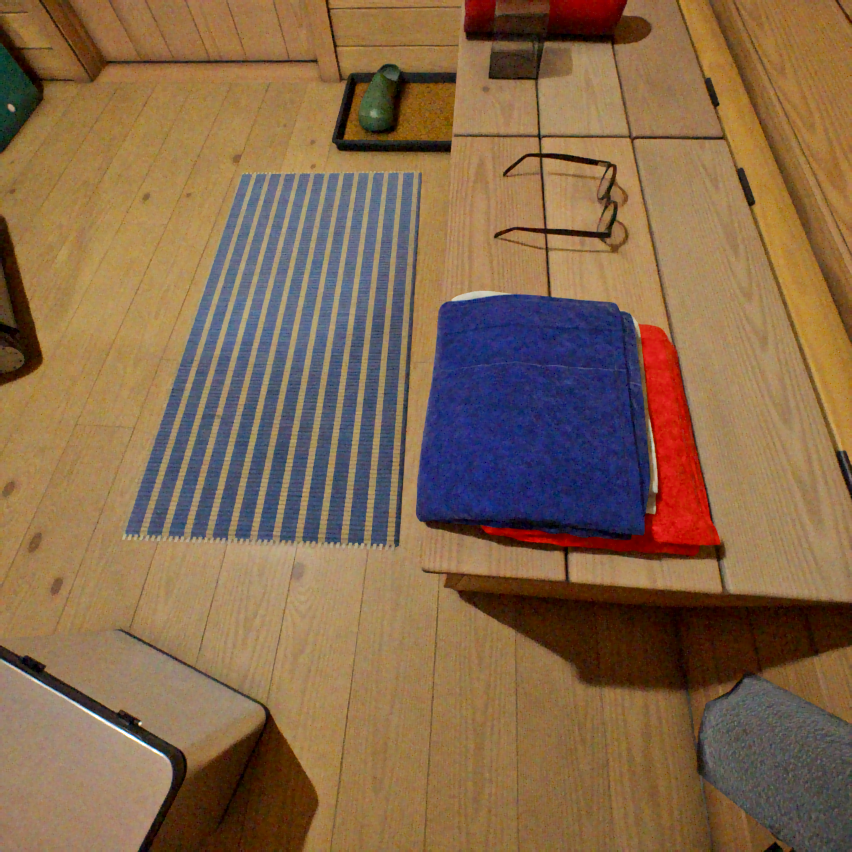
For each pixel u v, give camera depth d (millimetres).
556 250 502
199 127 1387
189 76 1508
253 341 1009
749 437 395
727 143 577
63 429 937
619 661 710
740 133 578
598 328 380
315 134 1346
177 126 1394
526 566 355
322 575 786
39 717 479
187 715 559
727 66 644
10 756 465
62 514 855
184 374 977
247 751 643
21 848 432
